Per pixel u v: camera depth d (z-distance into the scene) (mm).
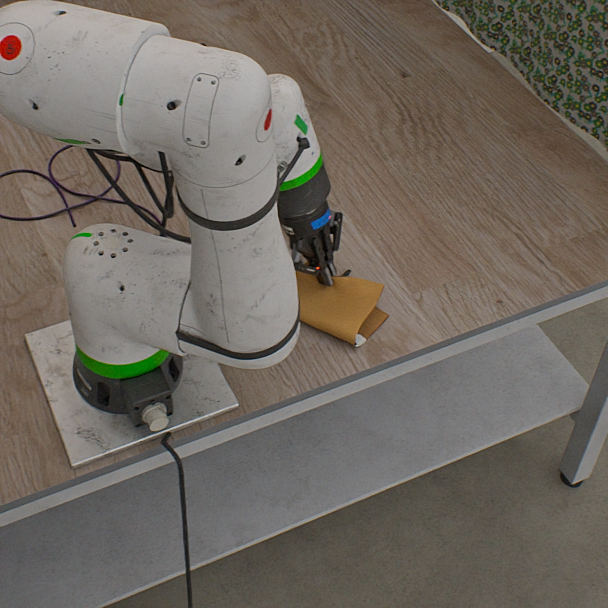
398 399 1964
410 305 1524
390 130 1833
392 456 1870
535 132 1826
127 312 1231
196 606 1904
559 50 1812
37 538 1754
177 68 882
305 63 1989
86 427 1355
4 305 1529
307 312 1485
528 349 2053
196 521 1776
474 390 1979
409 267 1582
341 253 1605
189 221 1032
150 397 1309
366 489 1820
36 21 917
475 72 1963
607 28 1690
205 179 926
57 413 1372
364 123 1849
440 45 2032
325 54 2011
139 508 1795
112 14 931
